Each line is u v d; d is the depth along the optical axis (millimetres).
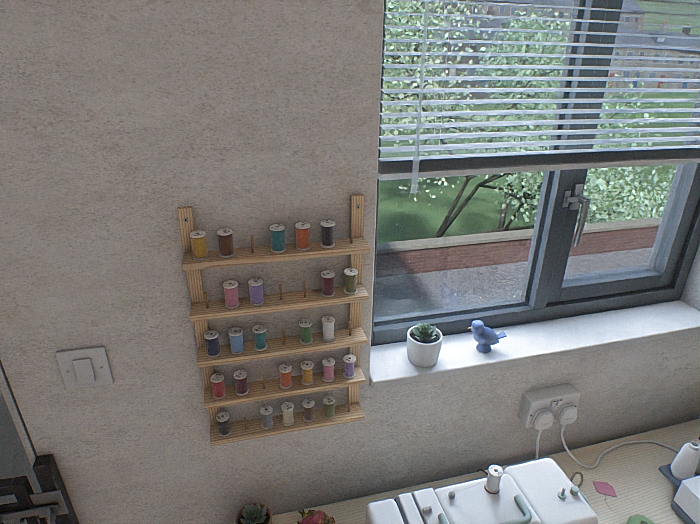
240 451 1082
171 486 1077
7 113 693
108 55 695
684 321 1298
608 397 1334
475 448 1281
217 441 976
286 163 830
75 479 1004
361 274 945
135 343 904
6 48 659
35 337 850
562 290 1288
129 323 884
